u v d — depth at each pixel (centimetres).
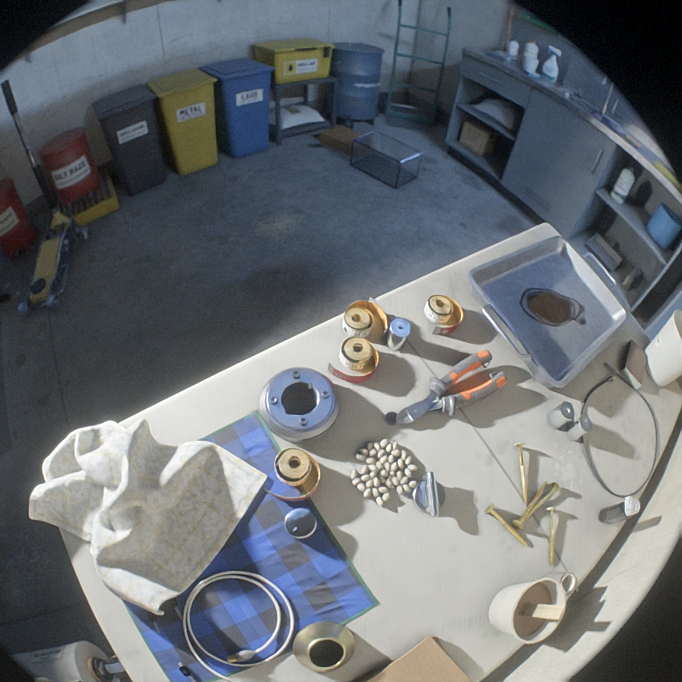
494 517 43.6
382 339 57.3
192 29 152.8
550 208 170.2
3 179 160.0
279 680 33.0
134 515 40.9
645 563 29.0
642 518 40.3
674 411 49.9
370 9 182.6
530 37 134.6
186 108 166.6
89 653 57.8
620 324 55.9
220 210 186.4
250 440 49.6
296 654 34.3
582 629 29.0
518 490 45.3
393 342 55.2
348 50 180.9
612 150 110.7
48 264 154.6
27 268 170.6
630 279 149.9
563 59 126.5
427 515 44.4
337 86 201.5
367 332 57.0
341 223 180.8
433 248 173.6
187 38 157.2
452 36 188.3
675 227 103.8
